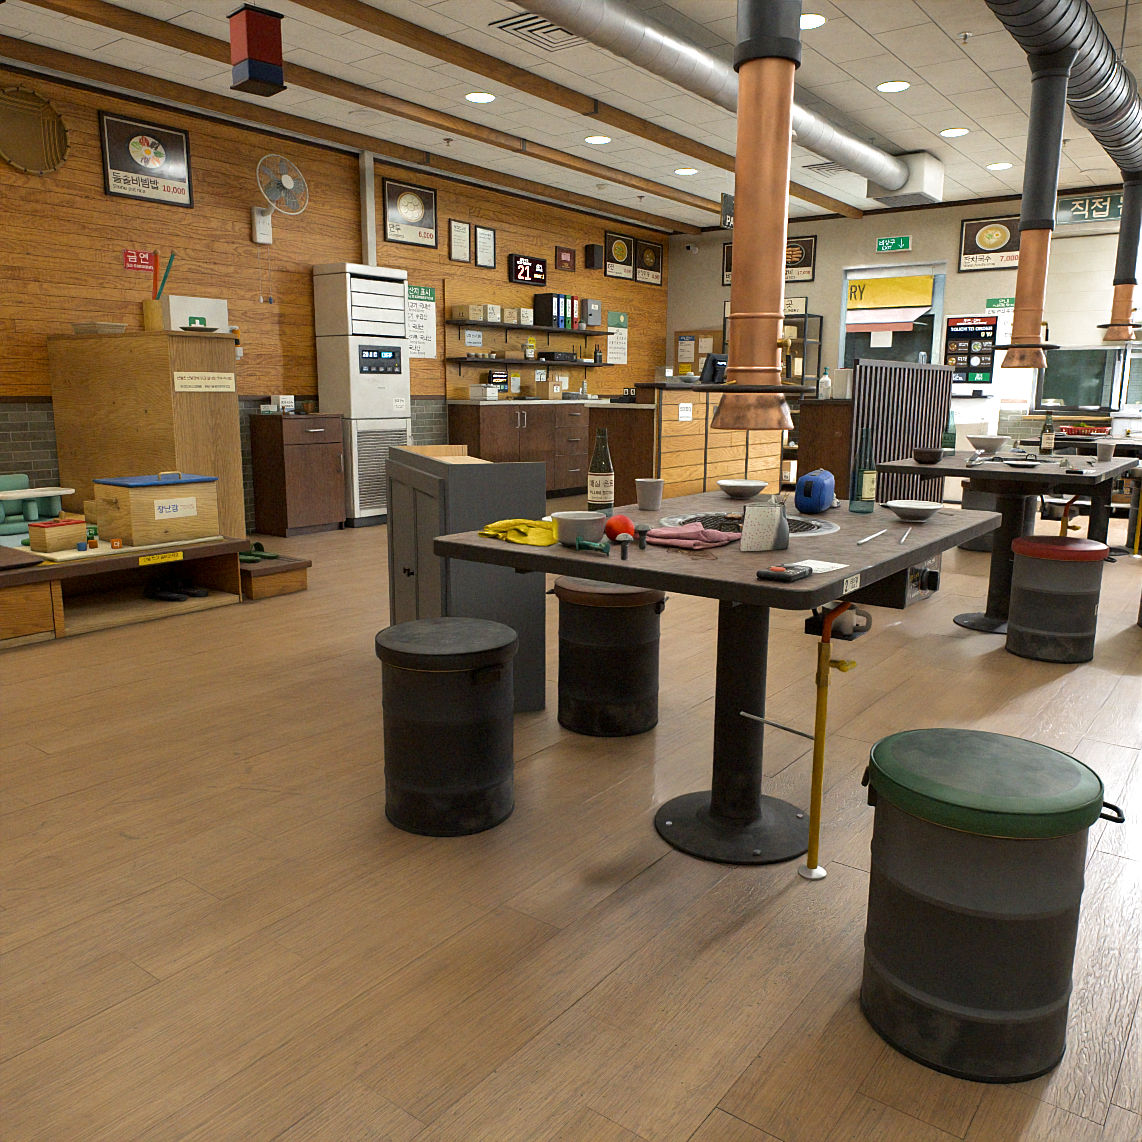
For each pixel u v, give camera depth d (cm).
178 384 473.4
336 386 679.2
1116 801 240.6
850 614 214.3
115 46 484.9
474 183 794.8
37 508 469.0
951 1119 135.2
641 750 271.9
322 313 676.8
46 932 179.5
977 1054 141.9
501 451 808.0
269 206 630.1
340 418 667.2
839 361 953.8
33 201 528.7
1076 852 138.7
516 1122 134.0
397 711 217.1
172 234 594.6
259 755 266.0
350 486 685.8
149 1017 155.6
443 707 213.0
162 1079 141.8
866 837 220.1
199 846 213.4
